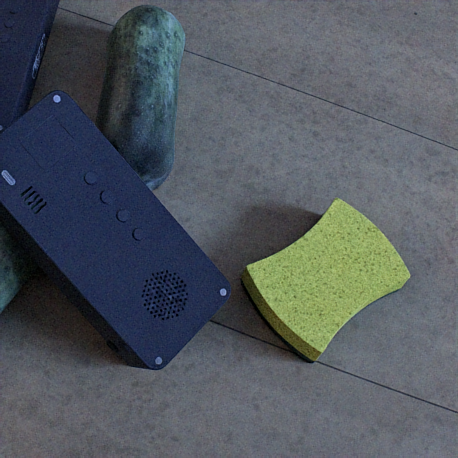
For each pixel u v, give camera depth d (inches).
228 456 16.14
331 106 21.24
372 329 17.68
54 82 21.75
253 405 16.77
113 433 16.48
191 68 21.98
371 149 20.46
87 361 17.41
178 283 16.78
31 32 21.18
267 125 20.91
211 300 16.95
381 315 17.87
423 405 16.58
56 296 18.30
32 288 18.42
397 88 21.57
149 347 16.18
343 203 18.35
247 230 19.20
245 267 18.66
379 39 22.58
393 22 22.95
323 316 16.81
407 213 19.37
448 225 19.15
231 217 19.41
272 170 20.14
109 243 16.45
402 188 19.78
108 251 16.40
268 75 21.84
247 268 17.51
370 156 20.34
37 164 16.32
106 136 18.73
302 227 19.22
